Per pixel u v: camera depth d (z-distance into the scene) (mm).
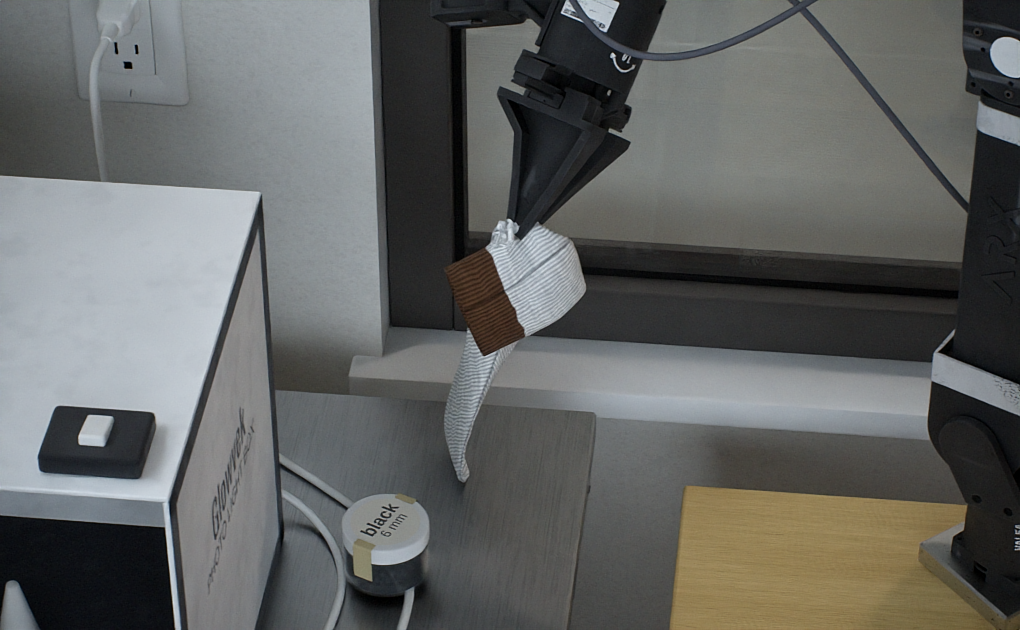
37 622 1719
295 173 1908
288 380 2013
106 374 1504
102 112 1895
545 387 1967
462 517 1793
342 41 1842
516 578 1752
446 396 1978
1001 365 1693
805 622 1779
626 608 2107
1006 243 1644
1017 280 1654
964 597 1789
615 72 1700
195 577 1512
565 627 1722
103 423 1450
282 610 1732
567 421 1862
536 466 1829
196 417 1484
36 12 1855
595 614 2113
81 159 1920
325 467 1829
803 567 1817
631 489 2038
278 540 1759
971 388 1707
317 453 1840
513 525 1788
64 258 1579
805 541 1835
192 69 1868
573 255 1734
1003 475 1715
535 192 1720
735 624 1778
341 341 1988
